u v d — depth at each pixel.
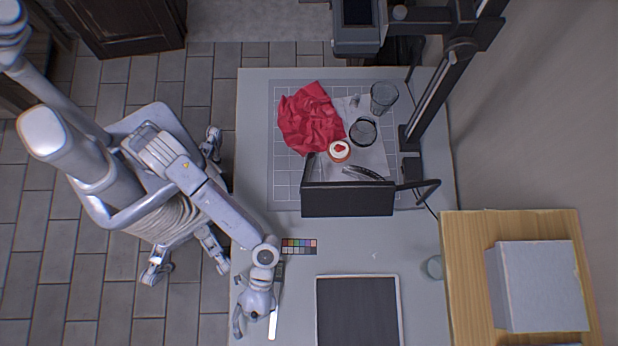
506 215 0.829
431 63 1.789
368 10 0.854
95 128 1.392
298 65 2.453
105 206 1.453
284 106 1.493
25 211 2.177
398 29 0.865
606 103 0.755
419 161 1.425
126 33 2.265
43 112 1.067
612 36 0.738
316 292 1.344
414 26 0.857
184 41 2.489
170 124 1.534
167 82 2.409
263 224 1.412
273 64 2.453
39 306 2.042
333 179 1.436
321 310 1.325
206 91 2.395
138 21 2.197
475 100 1.333
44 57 2.216
